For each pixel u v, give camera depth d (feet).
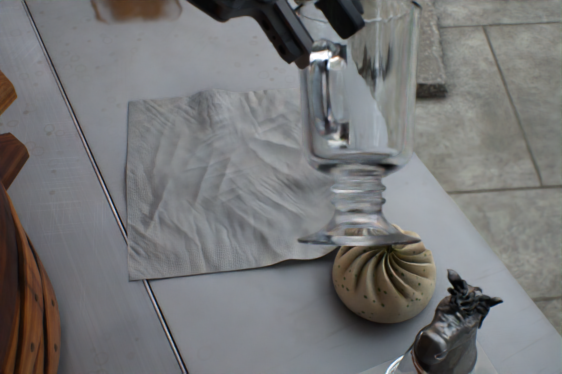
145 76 2.555
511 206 5.373
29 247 1.767
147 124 2.409
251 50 2.644
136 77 2.551
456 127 5.857
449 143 5.750
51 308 1.813
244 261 2.079
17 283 1.569
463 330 1.471
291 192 2.232
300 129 2.401
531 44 6.489
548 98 6.072
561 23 6.676
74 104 2.467
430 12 6.523
